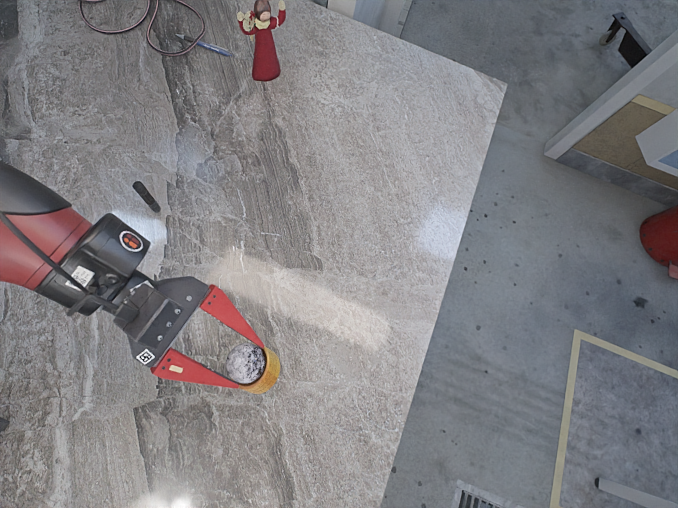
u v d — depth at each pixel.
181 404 0.583
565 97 2.027
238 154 0.736
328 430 0.594
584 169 1.854
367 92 0.821
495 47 2.091
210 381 0.429
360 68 0.840
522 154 1.871
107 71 0.765
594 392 1.521
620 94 1.465
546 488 1.386
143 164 0.707
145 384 0.587
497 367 1.511
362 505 0.566
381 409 0.613
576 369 1.543
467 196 0.763
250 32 0.692
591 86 2.075
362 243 0.704
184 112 0.753
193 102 0.763
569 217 1.781
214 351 0.613
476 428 1.427
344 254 0.693
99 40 0.787
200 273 0.652
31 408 0.559
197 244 0.668
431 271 0.701
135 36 0.801
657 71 1.341
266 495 0.556
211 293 0.418
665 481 1.439
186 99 0.764
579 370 1.543
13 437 0.545
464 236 1.687
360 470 0.581
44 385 0.571
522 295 1.625
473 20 2.141
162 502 0.540
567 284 1.666
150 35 0.806
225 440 0.574
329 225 0.708
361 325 0.654
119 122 0.730
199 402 0.587
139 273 0.370
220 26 0.835
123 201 0.679
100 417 0.565
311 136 0.768
